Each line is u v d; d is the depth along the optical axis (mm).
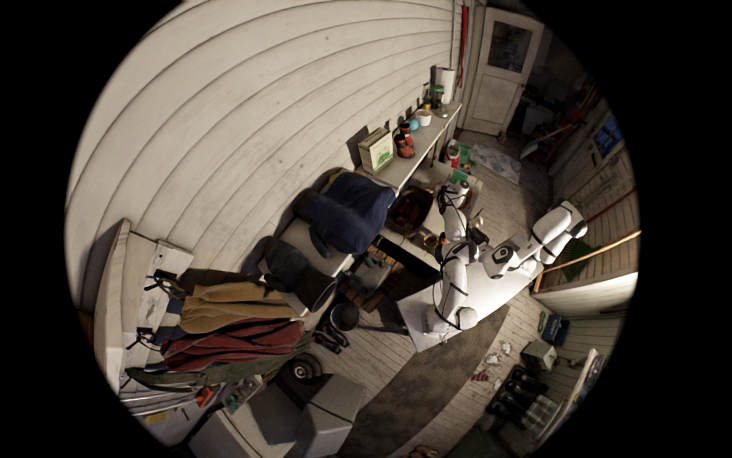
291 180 473
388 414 1064
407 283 1616
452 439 749
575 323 690
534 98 1473
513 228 1530
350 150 604
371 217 467
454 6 371
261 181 395
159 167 178
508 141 2060
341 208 480
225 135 259
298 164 463
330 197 523
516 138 2039
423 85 721
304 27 204
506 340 1091
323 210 477
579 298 616
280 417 897
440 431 840
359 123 551
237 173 328
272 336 610
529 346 929
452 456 578
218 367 423
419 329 916
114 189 114
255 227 451
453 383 1068
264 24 154
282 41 203
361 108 508
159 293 240
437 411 967
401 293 1589
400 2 261
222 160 281
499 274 588
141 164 147
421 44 481
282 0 127
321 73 325
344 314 1609
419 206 1176
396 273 1280
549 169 1613
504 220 1598
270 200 450
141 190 163
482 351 1128
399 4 266
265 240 510
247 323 589
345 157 605
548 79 1068
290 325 771
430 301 974
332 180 546
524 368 862
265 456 453
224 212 351
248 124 283
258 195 407
